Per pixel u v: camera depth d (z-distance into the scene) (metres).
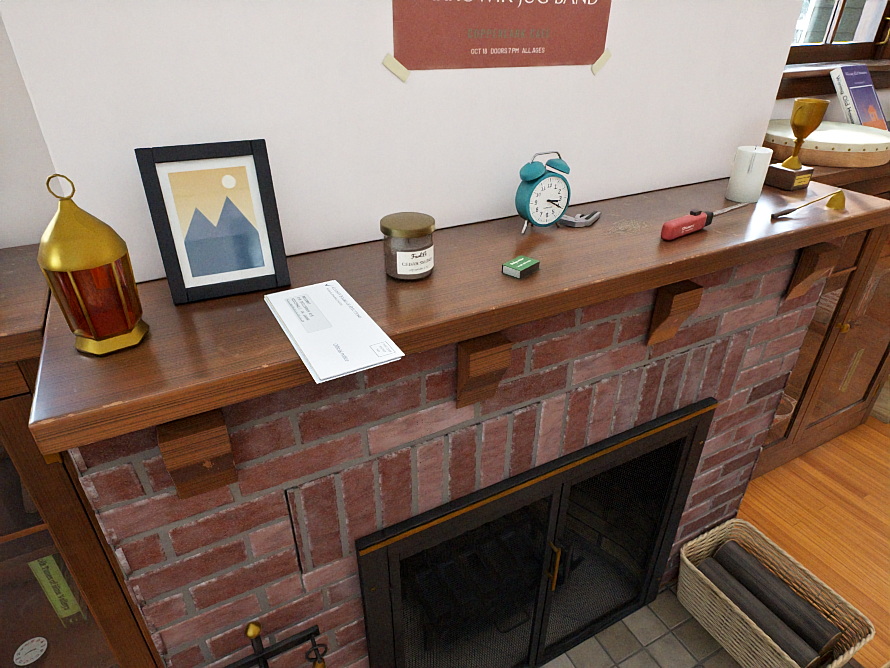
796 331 1.442
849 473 2.233
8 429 0.807
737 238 1.028
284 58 0.807
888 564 1.871
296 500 0.896
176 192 0.756
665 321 1.077
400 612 1.133
